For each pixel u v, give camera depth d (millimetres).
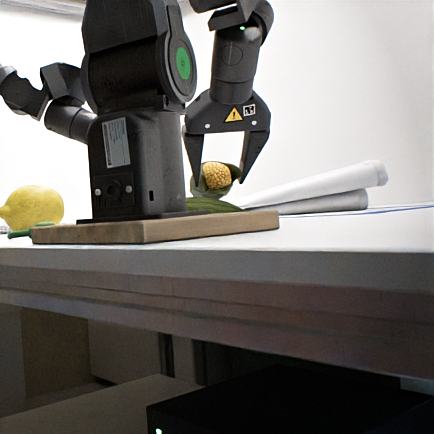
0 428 1454
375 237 300
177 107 470
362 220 523
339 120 1342
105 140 445
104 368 2473
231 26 692
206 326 335
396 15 1224
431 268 222
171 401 1007
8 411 1906
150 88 456
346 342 263
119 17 461
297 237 346
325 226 459
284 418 890
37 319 2478
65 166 1701
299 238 336
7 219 792
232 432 850
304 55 1409
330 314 270
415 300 237
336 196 898
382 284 238
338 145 1348
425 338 242
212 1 650
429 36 1172
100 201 448
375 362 252
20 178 1615
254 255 292
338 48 1336
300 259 270
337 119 1346
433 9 1164
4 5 1615
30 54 1654
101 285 419
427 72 1179
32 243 539
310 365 1718
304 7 1403
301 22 1412
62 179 1693
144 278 379
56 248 450
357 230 374
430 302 232
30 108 939
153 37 455
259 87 1524
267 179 1517
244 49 666
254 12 694
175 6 456
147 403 1564
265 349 301
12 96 939
